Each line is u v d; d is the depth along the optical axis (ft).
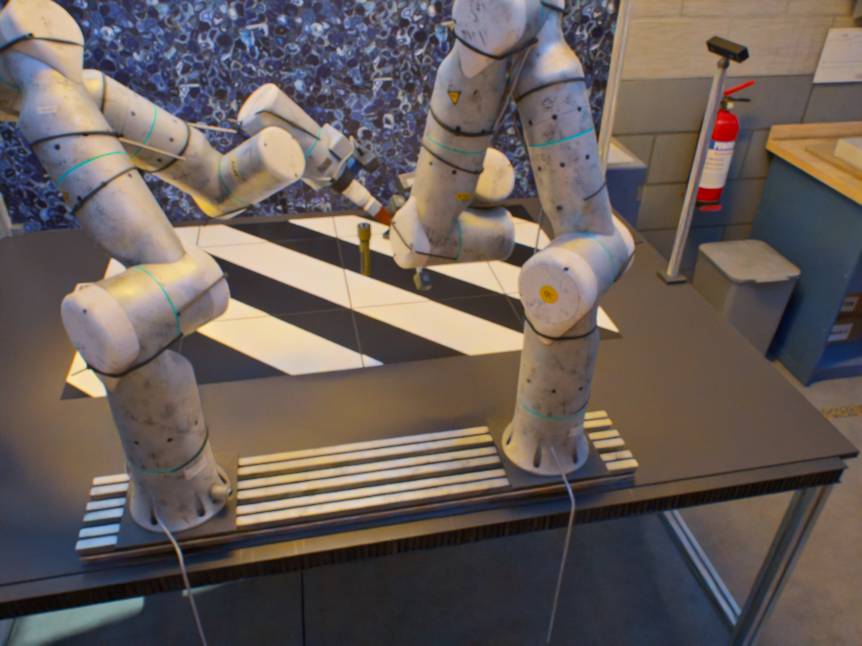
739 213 10.478
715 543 7.383
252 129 4.025
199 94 6.425
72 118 3.055
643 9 8.511
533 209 7.491
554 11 3.245
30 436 4.414
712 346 5.409
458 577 6.962
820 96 9.634
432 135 3.459
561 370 3.654
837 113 9.835
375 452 4.173
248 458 4.109
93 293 2.947
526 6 3.007
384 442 4.247
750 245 9.634
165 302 3.080
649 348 5.368
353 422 4.588
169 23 6.052
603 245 3.494
